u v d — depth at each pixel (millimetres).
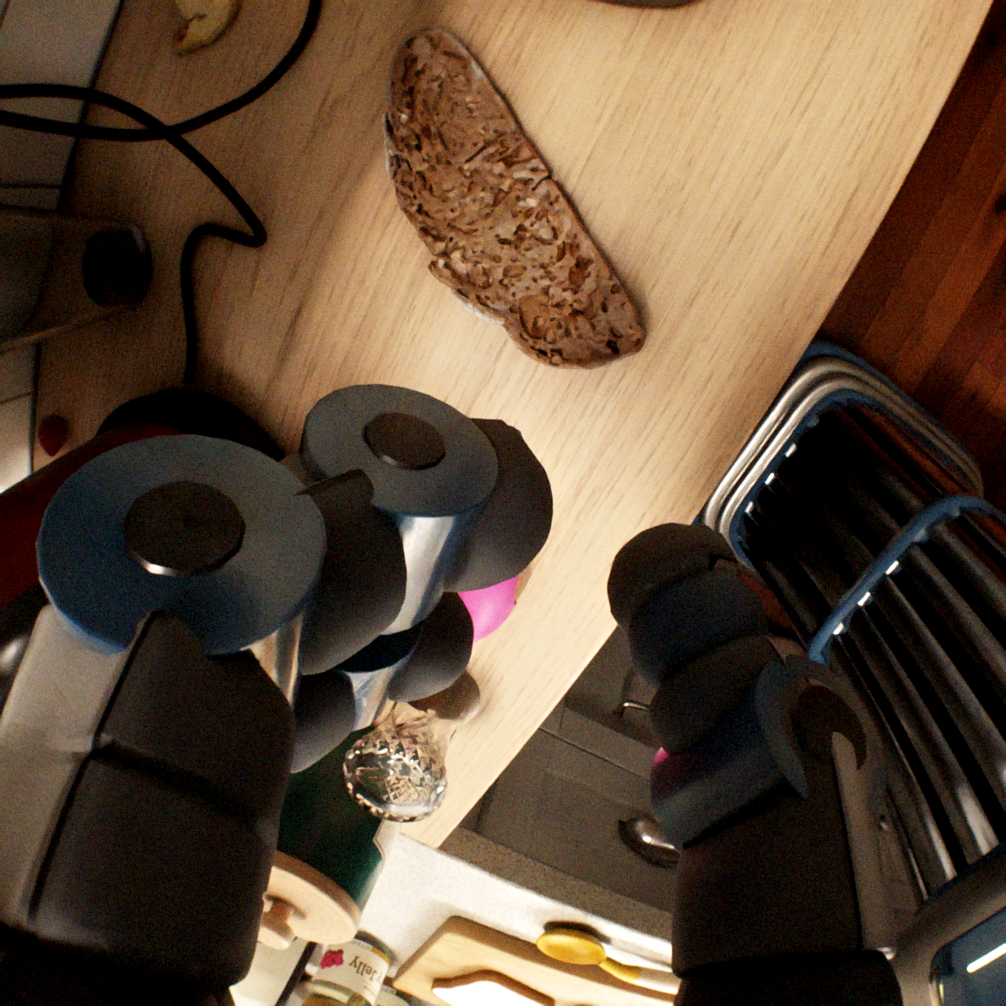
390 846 343
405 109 223
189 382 304
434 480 57
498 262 243
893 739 448
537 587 318
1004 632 403
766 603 1262
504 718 361
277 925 268
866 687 520
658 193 228
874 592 572
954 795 349
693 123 212
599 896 462
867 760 68
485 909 466
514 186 229
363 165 248
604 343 245
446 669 85
